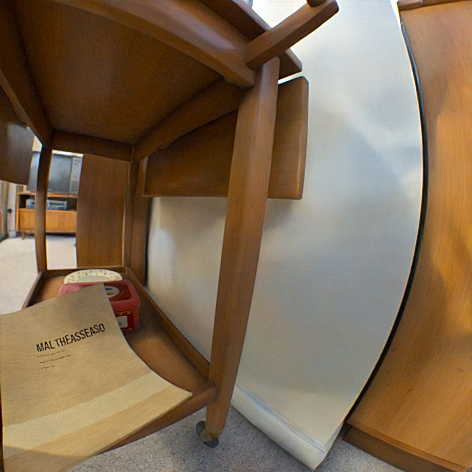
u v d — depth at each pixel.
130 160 0.573
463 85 0.122
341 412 0.198
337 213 0.238
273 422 0.271
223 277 0.201
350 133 0.217
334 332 0.230
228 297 0.195
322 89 0.240
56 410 0.115
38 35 0.098
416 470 0.114
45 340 0.198
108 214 0.646
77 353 0.215
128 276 0.586
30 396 0.113
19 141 0.274
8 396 0.092
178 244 0.571
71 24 0.102
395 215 0.181
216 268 0.430
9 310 0.441
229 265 0.194
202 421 0.272
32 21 0.076
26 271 0.774
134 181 0.590
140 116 0.367
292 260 0.289
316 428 0.220
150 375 0.222
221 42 0.131
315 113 0.254
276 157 0.234
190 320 0.519
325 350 0.236
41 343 0.190
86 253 0.605
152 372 0.230
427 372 0.164
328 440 0.210
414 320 0.198
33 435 0.071
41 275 0.395
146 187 0.630
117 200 0.662
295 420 0.252
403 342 0.204
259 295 0.336
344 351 0.215
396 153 0.175
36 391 0.125
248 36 0.149
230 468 0.204
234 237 0.190
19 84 0.132
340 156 0.231
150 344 0.299
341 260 0.232
